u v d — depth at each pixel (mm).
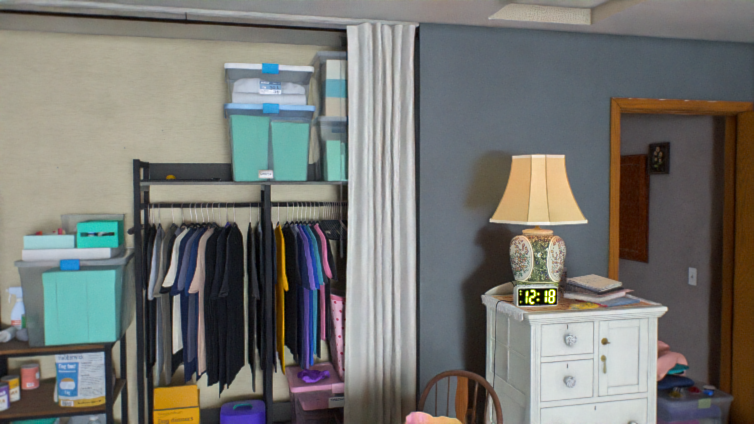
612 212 3410
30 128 3291
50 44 3298
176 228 3303
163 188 3464
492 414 2640
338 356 3264
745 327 3553
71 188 3351
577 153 3359
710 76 3542
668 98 3481
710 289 3983
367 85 2997
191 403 3030
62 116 3326
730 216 3686
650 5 2834
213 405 3577
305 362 3249
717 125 3908
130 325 3451
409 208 3104
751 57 3604
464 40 3178
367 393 3145
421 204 3159
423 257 3173
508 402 2579
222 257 3164
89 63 3347
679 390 3557
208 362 3075
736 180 3653
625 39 3401
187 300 3141
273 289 3194
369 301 3167
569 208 2530
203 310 3131
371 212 3149
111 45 3370
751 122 3493
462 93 3187
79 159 3355
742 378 3578
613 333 2455
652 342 2493
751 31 3326
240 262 3446
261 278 3108
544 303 2475
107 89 3374
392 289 3194
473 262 3239
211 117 3510
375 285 3125
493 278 3270
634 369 2485
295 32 3316
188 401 3026
